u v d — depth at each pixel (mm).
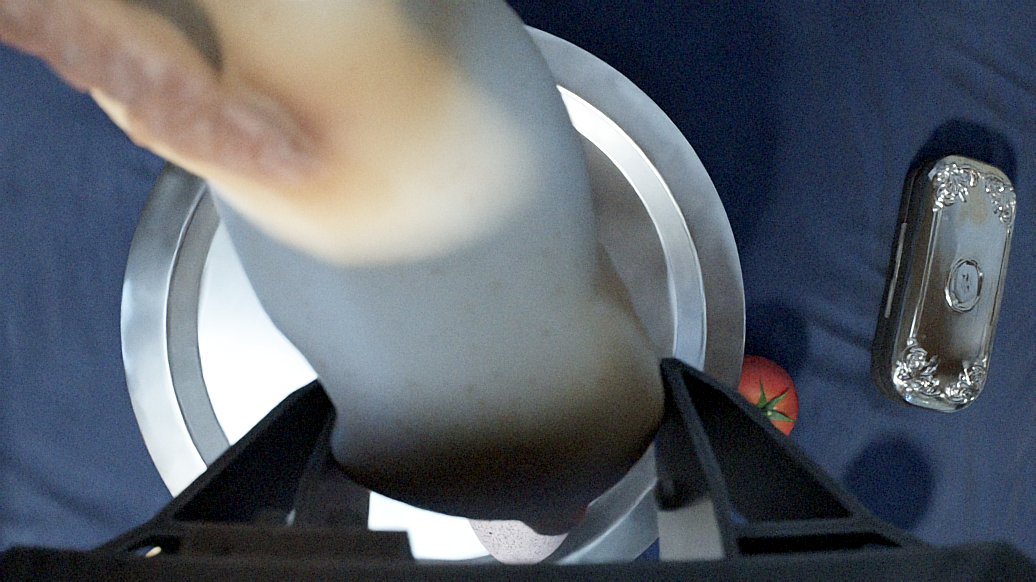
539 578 69
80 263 422
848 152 485
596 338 99
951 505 505
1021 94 504
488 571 69
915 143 492
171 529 106
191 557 70
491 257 89
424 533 351
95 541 427
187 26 55
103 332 425
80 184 421
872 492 495
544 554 309
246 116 64
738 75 473
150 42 53
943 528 504
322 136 72
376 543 75
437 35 78
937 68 493
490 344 93
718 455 133
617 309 102
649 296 363
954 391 465
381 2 70
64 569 68
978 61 498
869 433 493
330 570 69
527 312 94
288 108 68
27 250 418
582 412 101
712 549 99
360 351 94
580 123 352
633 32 463
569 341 97
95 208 423
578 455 105
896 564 69
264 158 70
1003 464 510
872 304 490
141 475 430
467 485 104
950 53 494
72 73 54
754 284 478
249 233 93
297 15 63
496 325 93
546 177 92
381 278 87
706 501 102
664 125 347
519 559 306
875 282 490
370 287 88
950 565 68
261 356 339
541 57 99
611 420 105
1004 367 507
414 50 76
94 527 427
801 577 68
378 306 89
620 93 344
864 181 487
